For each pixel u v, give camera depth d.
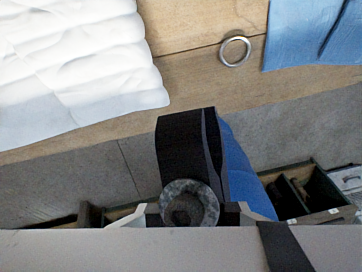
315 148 1.850
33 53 0.376
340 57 0.482
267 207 1.054
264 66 0.471
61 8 0.348
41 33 0.364
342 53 0.478
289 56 0.470
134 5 0.360
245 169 1.190
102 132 0.507
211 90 0.491
